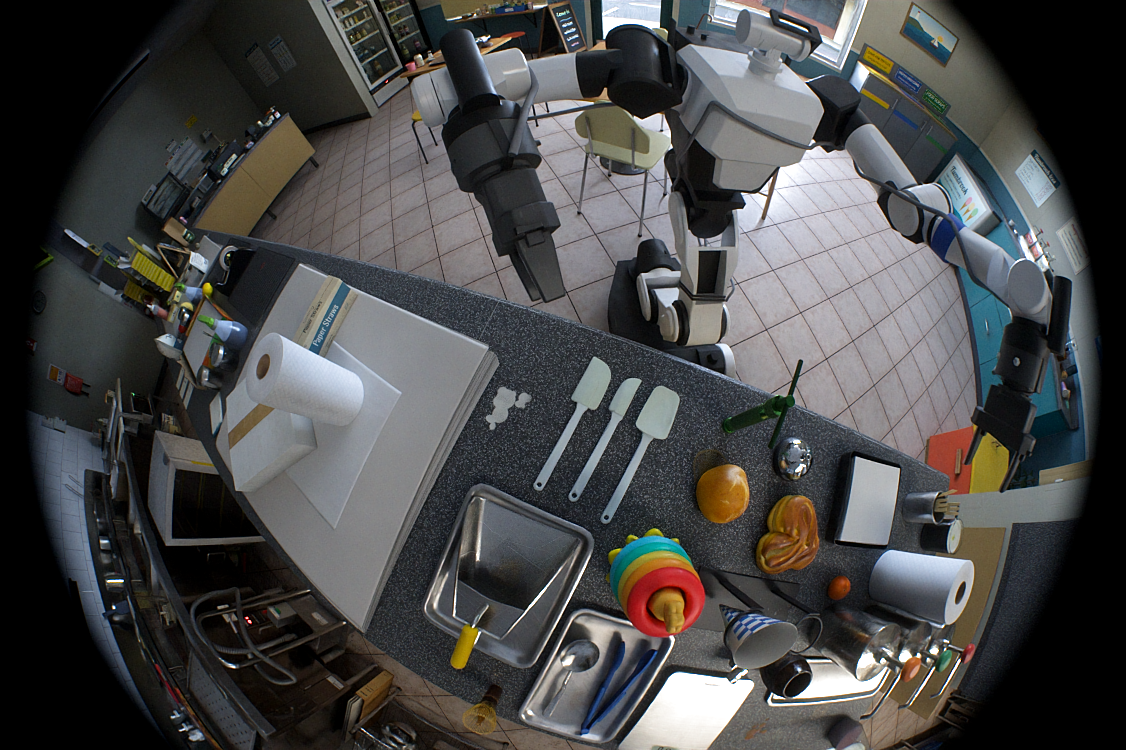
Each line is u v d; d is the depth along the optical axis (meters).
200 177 2.051
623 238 1.711
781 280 1.548
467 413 0.576
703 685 0.365
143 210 1.368
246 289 0.815
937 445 1.010
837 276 1.524
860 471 0.423
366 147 2.489
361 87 2.373
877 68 1.096
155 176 1.321
